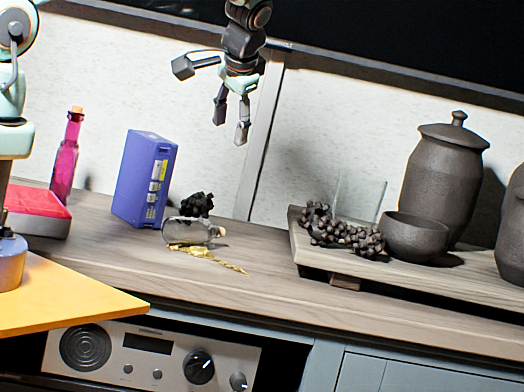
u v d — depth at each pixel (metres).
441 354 1.944
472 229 2.391
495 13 2.245
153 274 1.850
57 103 2.251
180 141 2.291
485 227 2.393
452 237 2.187
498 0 2.241
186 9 2.181
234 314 1.891
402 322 1.910
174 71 1.786
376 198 2.356
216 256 2.019
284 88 2.293
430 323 1.923
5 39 1.473
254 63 1.814
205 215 2.189
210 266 1.953
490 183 2.376
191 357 1.933
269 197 2.332
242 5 1.746
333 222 2.014
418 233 2.024
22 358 1.975
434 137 2.149
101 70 2.248
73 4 2.218
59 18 2.220
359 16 2.218
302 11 2.205
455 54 2.252
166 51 2.254
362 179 2.345
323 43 2.221
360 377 1.944
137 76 2.258
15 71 1.474
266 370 2.265
